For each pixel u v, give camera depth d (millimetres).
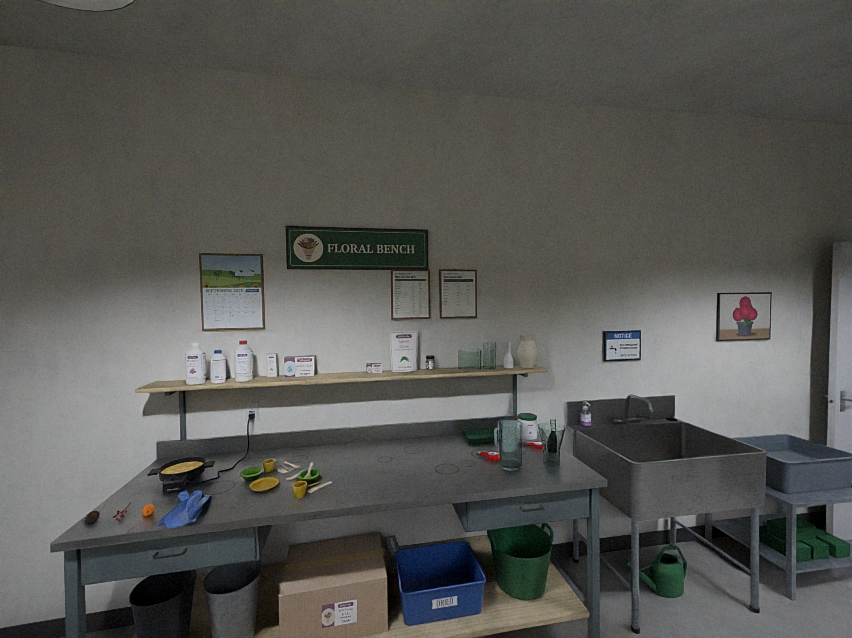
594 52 1959
